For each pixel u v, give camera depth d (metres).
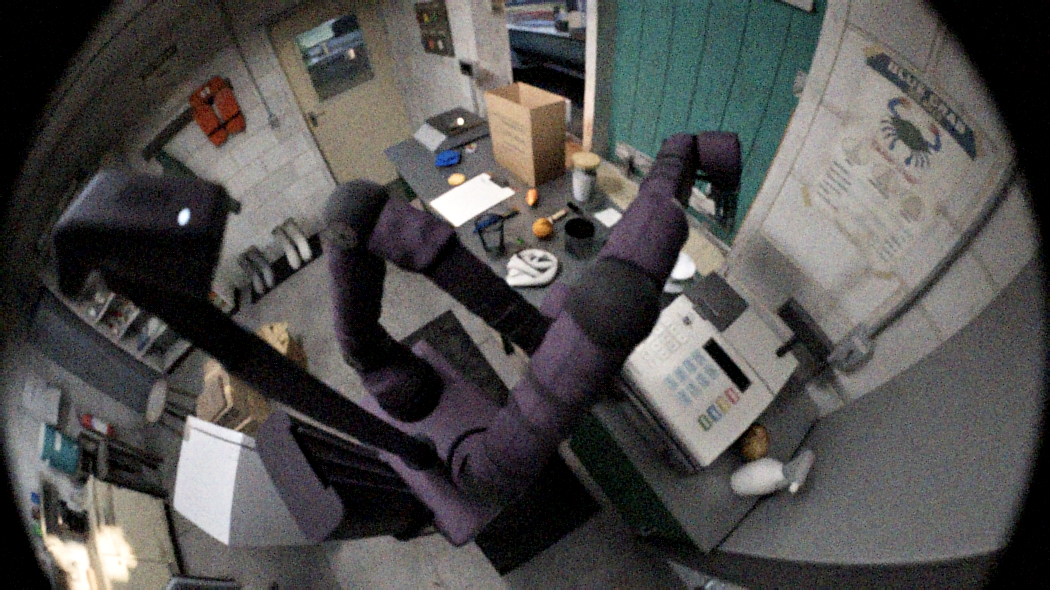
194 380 2.016
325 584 1.302
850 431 0.506
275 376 0.272
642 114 0.976
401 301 2.185
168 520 1.330
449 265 0.405
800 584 0.278
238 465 0.852
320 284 2.351
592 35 0.787
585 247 0.996
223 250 2.080
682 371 0.685
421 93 2.185
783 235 0.640
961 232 0.171
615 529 1.426
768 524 0.532
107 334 1.242
